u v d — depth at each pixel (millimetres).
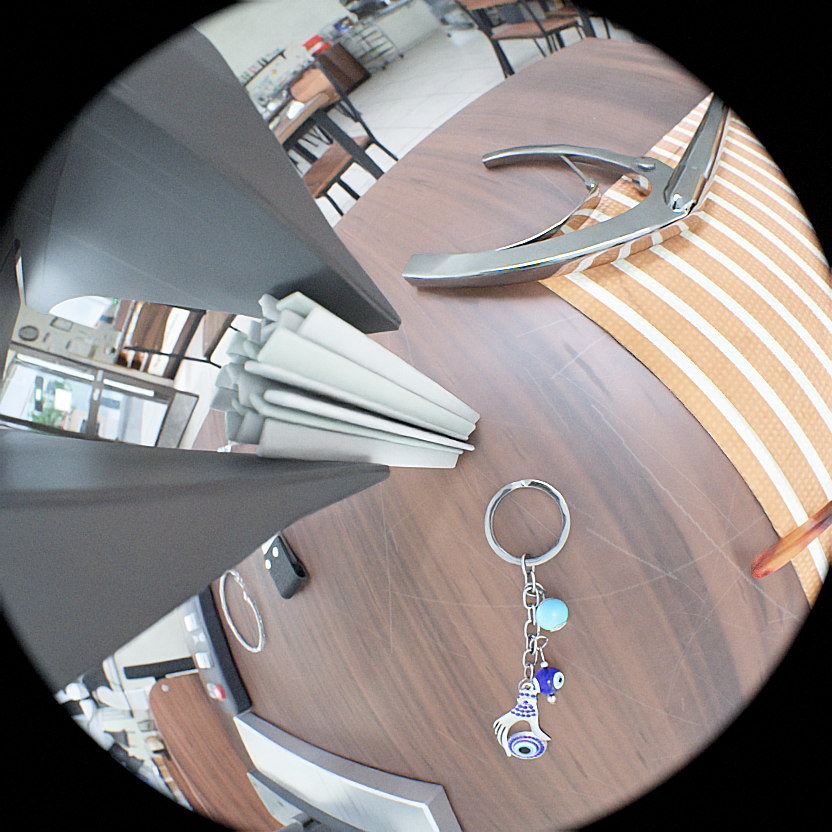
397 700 95
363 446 64
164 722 164
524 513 89
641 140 76
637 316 77
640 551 66
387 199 166
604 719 52
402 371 63
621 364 80
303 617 134
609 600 67
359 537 124
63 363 1302
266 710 140
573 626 71
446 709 83
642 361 75
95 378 1578
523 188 111
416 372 66
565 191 99
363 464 57
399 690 96
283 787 95
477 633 87
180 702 203
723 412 56
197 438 263
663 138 67
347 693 109
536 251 88
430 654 94
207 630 171
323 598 129
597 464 80
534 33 518
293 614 139
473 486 101
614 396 80
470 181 130
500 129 126
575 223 87
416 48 2408
